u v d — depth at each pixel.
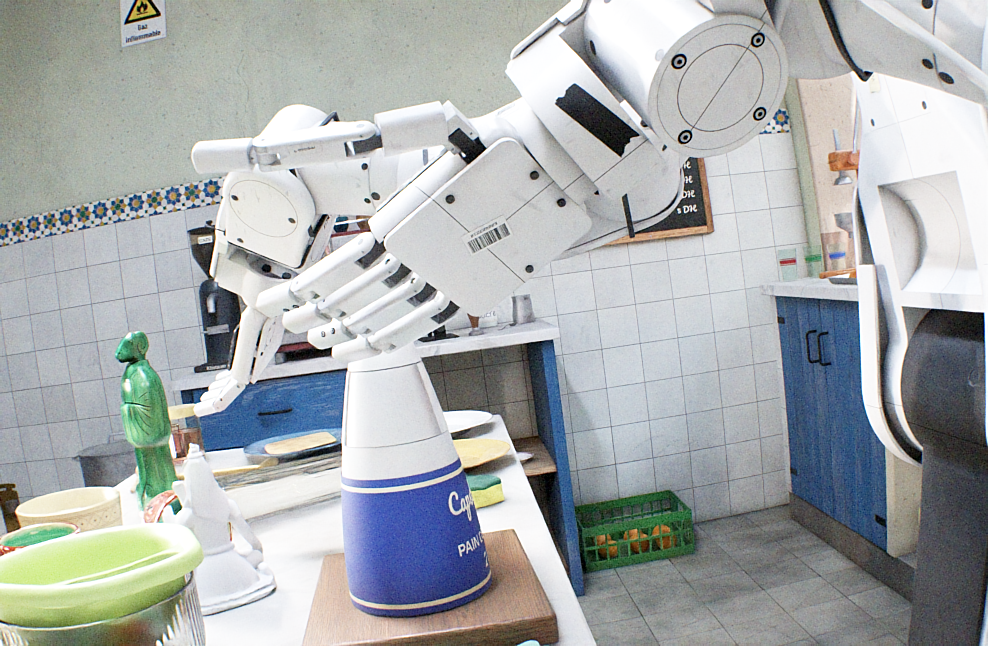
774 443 3.294
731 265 3.245
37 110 3.063
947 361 0.518
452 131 0.387
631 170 0.396
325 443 1.387
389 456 0.597
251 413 2.623
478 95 3.166
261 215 0.697
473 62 3.158
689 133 0.387
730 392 3.272
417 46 3.142
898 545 2.232
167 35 3.082
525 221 0.423
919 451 0.636
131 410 1.033
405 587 0.589
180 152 3.112
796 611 2.294
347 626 0.582
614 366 3.240
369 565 0.597
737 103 0.383
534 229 0.429
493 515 0.916
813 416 2.789
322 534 0.918
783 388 3.051
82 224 3.091
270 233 0.713
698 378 3.261
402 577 0.589
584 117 0.381
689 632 2.307
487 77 3.164
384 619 0.590
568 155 0.395
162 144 3.106
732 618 2.344
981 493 0.492
